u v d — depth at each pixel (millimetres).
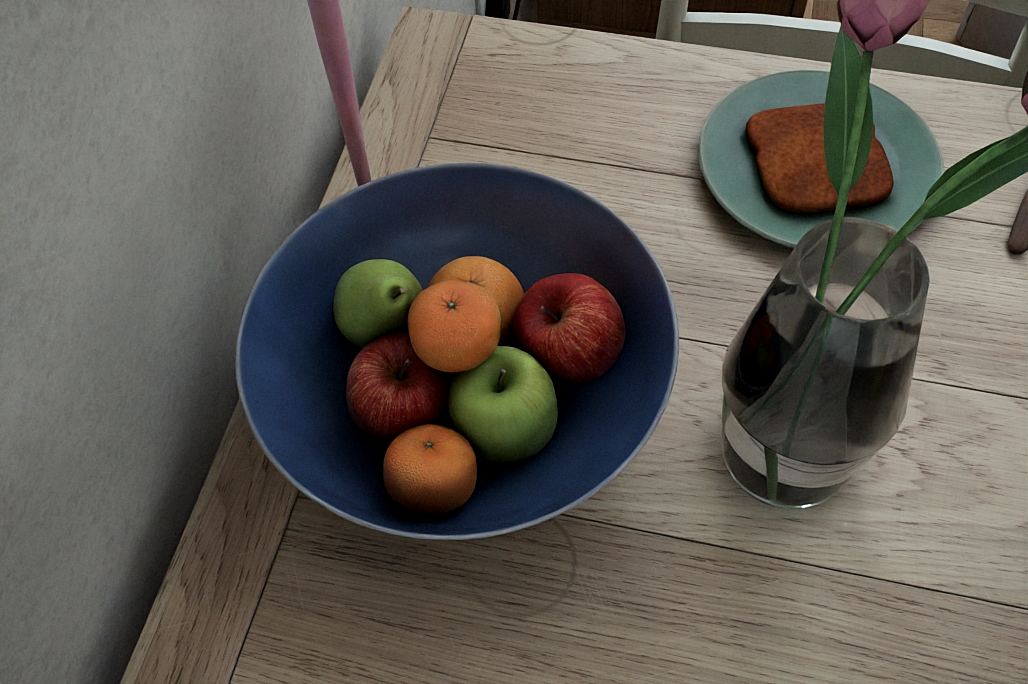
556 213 797
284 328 764
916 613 692
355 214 795
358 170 849
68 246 594
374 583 715
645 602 702
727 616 695
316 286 788
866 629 688
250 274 850
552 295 729
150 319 702
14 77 523
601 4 1722
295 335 771
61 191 579
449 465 678
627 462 663
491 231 819
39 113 548
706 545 722
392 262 759
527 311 731
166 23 655
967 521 724
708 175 873
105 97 604
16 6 515
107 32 595
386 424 709
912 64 1158
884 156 873
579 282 724
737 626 692
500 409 692
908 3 491
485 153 916
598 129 926
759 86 926
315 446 729
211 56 720
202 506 749
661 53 973
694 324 816
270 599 711
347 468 726
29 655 629
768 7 1653
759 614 695
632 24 1742
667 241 859
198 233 748
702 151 886
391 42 993
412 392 705
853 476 745
